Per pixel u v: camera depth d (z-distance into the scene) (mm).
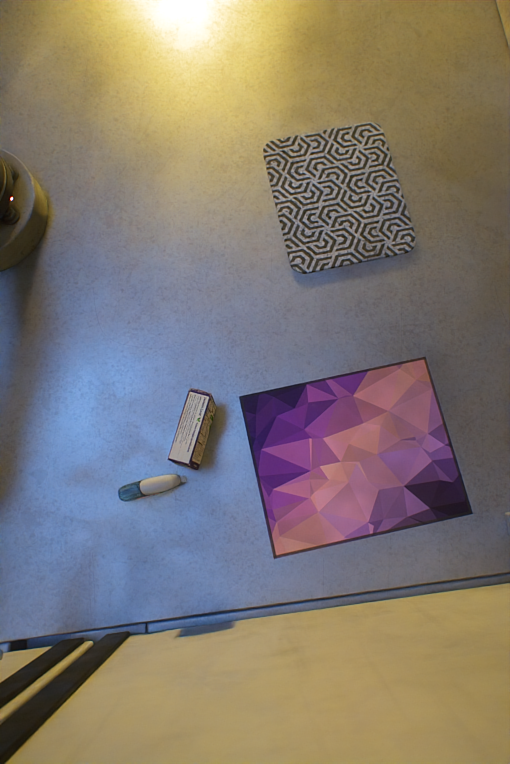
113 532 644
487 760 245
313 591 628
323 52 797
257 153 759
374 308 706
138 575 633
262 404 675
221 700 366
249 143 763
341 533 640
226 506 650
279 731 305
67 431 671
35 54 799
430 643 432
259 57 795
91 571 634
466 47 798
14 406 679
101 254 725
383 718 304
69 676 453
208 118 772
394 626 498
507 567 633
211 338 698
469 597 575
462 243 726
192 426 599
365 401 676
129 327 702
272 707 342
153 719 348
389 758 259
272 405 675
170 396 681
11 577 633
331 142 758
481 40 800
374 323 701
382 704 324
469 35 802
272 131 767
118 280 717
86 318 705
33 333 701
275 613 624
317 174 747
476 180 748
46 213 732
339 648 451
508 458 661
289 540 638
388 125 768
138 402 679
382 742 276
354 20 810
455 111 773
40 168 755
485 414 674
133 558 637
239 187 747
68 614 623
